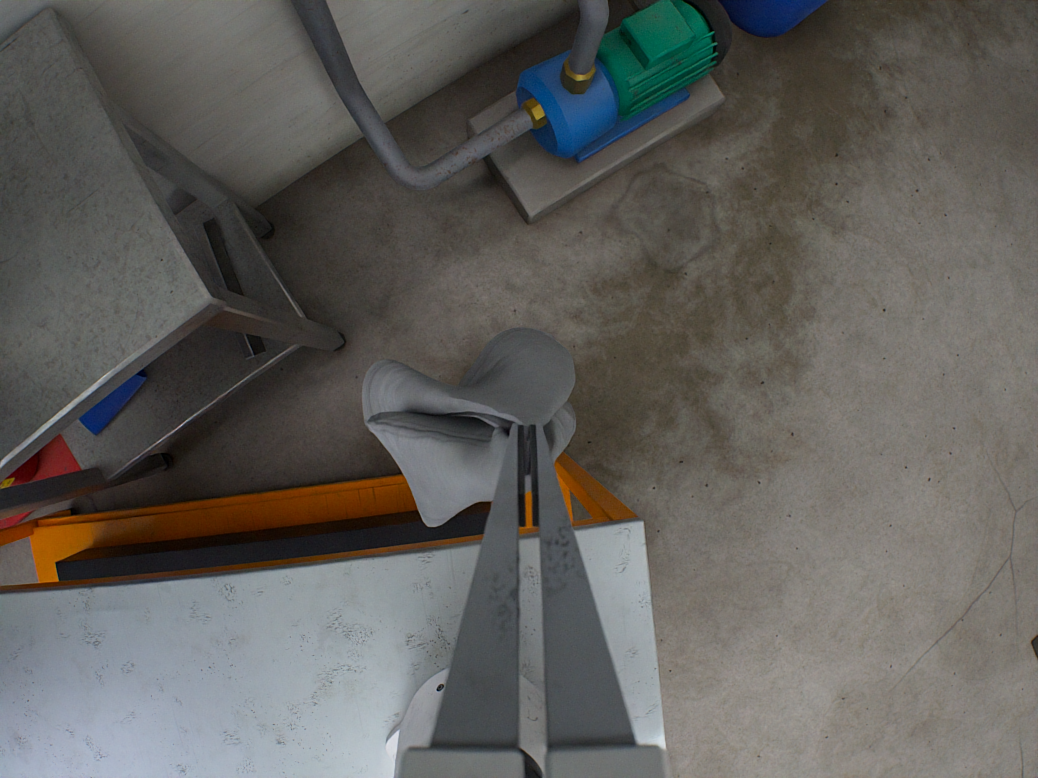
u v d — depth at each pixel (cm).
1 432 48.7
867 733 131.0
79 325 48.8
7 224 48.0
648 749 10.1
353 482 109.1
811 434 127.1
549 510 15.6
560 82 93.3
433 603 55.1
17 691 53.1
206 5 62.8
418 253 121.1
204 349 95.2
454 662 12.0
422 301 121.5
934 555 130.1
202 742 54.4
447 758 10.1
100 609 53.4
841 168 125.3
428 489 25.9
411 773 9.9
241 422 120.4
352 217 120.1
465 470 22.3
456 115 120.4
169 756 54.3
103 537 105.1
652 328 124.3
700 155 123.5
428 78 112.9
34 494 77.0
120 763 54.0
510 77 120.7
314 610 54.6
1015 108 127.4
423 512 28.7
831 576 128.7
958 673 131.9
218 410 120.1
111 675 53.7
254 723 54.6
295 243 119.7
